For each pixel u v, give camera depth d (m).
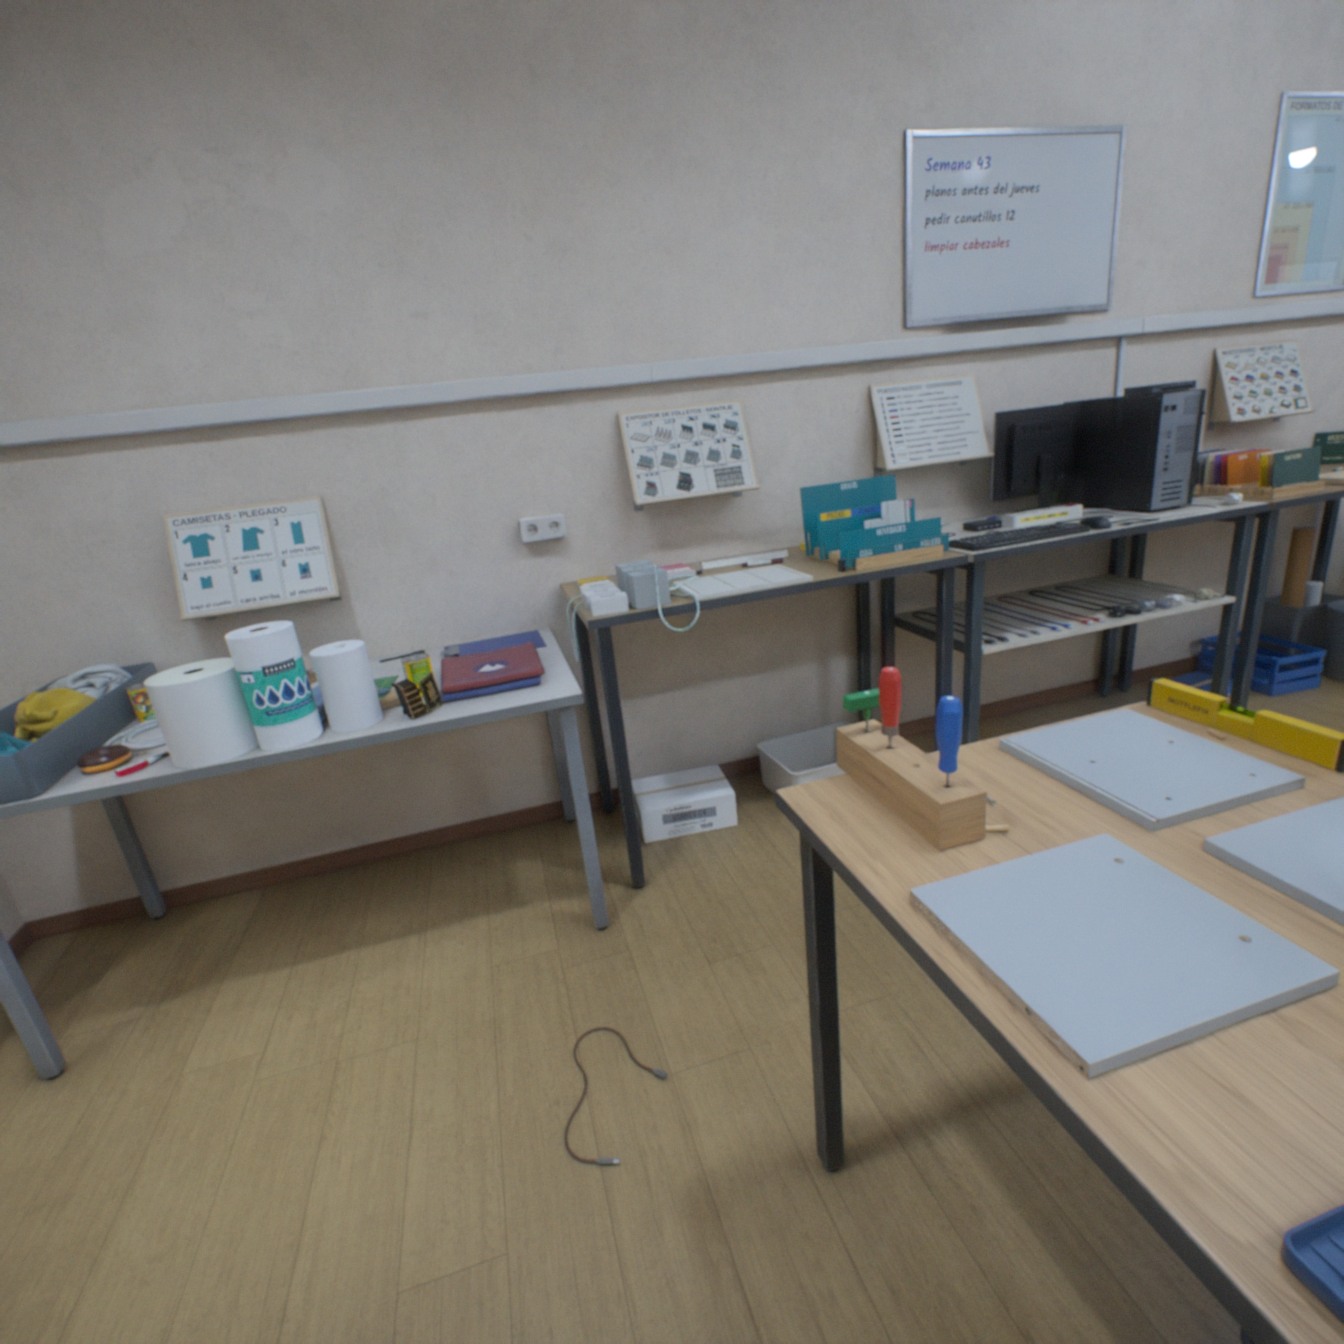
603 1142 1.443
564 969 1.931
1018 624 2.528
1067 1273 1.143
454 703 1.844
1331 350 3.079
